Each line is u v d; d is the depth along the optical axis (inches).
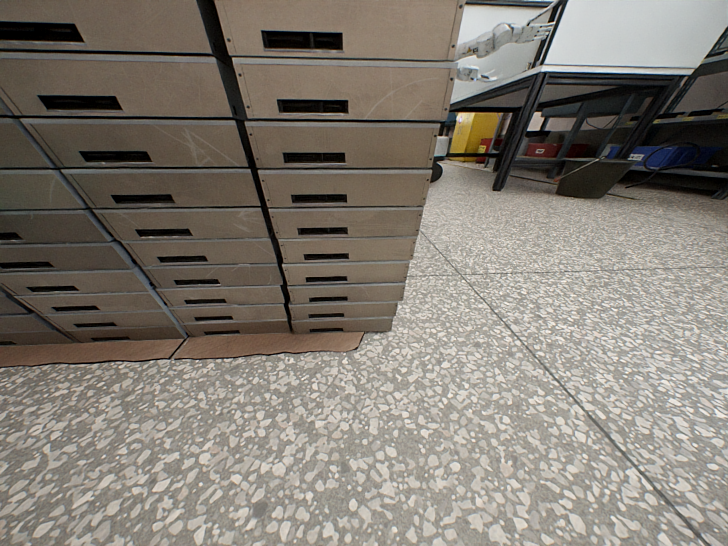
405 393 11.19
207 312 12.69
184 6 5.51
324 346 13.49
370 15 5.74
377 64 6.23
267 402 10.78
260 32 5.83
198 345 13.54
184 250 9.99
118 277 10.44
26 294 10.78
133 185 8.00
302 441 9.37
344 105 6.99
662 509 7.66
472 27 73.10
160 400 10.85
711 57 50.92
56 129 6.88
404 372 12.22
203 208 8.70
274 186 8.20
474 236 30.26
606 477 8.39
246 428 9.80
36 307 11.38
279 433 9.63
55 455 8.93
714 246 27.50
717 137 60.99
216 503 7.75
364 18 5.77
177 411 10.41
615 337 14.48
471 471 8.53
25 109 6.54
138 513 7.54
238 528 7.25
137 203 8.41
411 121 7.58
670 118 57.68
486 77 65.28
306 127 7.15
